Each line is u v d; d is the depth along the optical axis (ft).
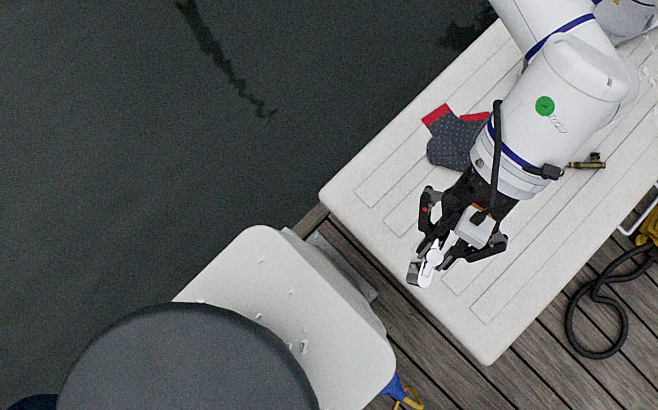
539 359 5.119
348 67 7.017
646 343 5.134
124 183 6.823
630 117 3.535
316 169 6.847
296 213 6.778
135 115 6.936
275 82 6.990
